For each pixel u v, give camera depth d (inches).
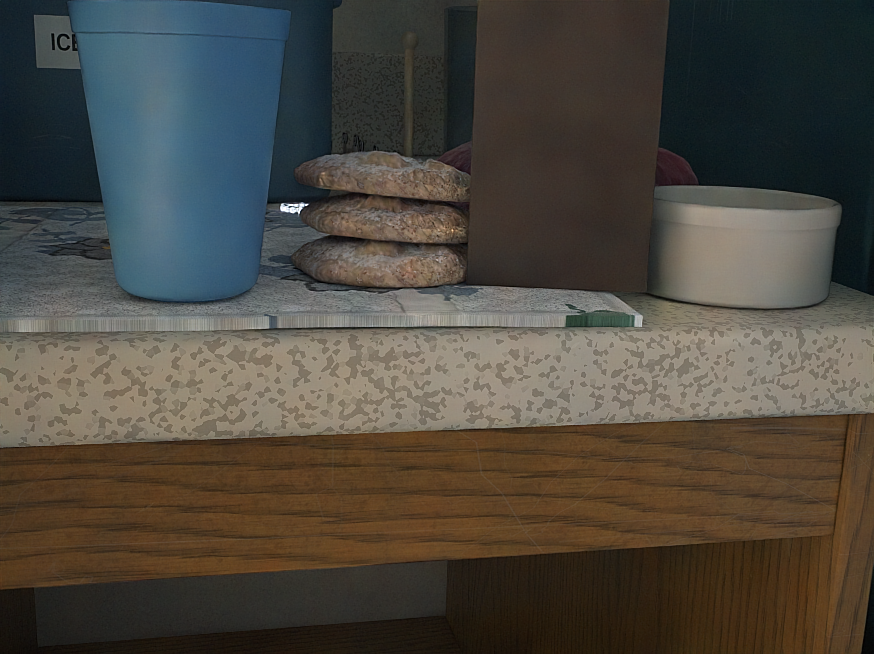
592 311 15.01
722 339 14.91
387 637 45.68
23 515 14.79
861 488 17.39
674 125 27.32
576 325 14.74
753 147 23.40
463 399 14.27
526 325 14.61
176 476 15.12
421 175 15.92
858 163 19.64
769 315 15.92
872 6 19.15
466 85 42.12
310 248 16.97
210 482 15.25
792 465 17.24
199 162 13.67
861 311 16.42
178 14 12.94
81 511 14.95
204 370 13.44
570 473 16.43
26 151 25.01
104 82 13.67
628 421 14.97
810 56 21.14
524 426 14.68
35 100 24.79
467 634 43.59
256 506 15.48
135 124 13.58
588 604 29.44
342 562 15.98
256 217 14.68
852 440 17.19
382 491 15.84
